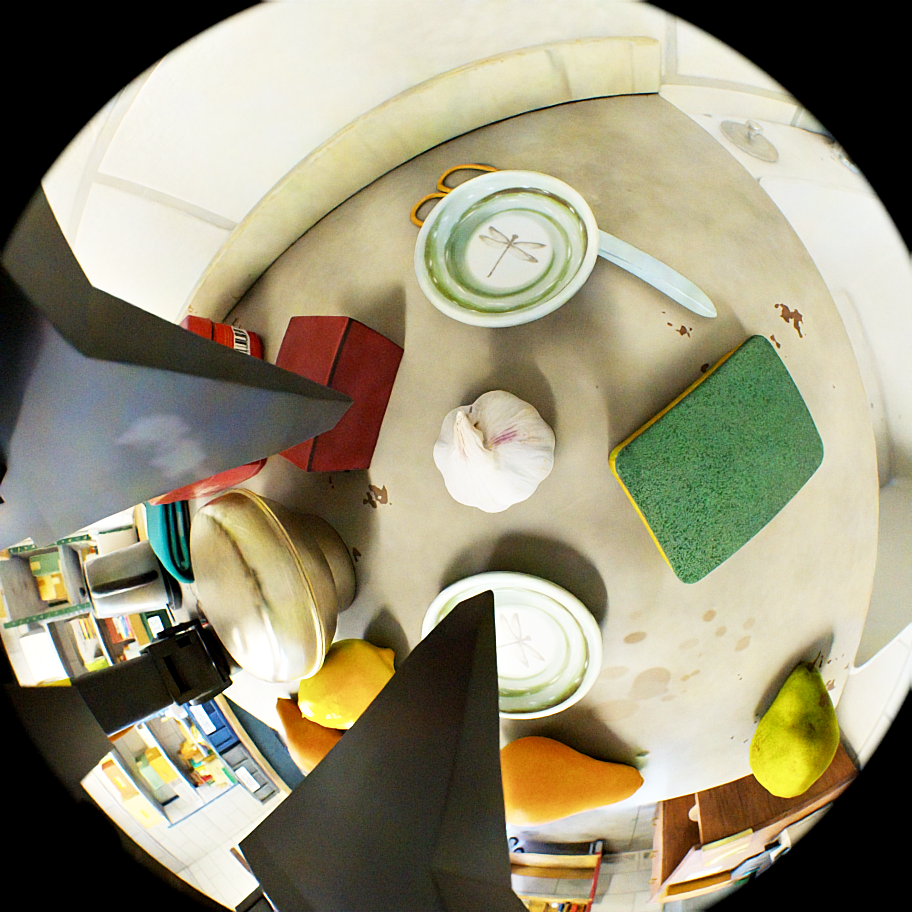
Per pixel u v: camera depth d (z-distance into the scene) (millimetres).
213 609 133
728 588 105
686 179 86
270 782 580
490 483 113
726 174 71
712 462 86
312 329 131
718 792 278
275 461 222
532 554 148
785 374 67
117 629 1314
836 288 170
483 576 134
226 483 227
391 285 169
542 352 139
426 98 97
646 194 101
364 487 185
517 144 125
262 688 301
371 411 164
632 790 98
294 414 53
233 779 619
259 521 132
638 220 108
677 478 92
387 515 180
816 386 75
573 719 141
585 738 137
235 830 1046
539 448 113
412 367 167
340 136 114
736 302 93
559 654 135
